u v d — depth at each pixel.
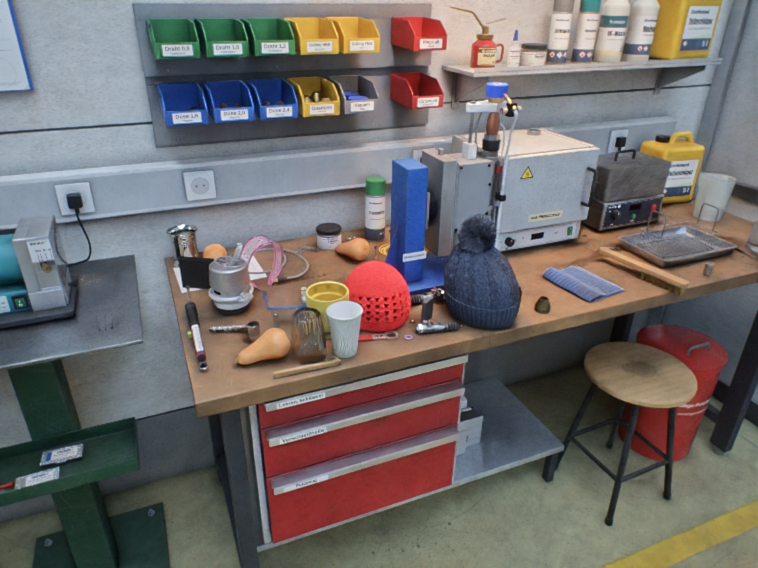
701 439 2.341
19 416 1.807
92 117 1.526
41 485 1.337
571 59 1.923
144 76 1.529
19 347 1.214
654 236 1.754
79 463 1.439
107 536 1.700
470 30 1.832
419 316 1.441
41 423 1.451
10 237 1.275
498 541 1.899
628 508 2.025
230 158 1.677
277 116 1.533
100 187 1.559
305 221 1.898
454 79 1.881
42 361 1.180
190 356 1.276
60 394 1.437
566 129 2.083
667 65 1.948
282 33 1.548
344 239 1.882
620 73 2.133
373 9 1.681
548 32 1.943
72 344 1.226
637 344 2.025
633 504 2.041
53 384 1.419
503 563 1.826
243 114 1.496
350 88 1.736
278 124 1.705
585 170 1.722
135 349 1.861
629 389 1.796
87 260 1.595
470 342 1.354
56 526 1.938
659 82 2.216
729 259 1.766
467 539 1.905
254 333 1.319
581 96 2.110
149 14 1.470
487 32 1.739
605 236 1.924
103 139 1.559
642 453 2.252
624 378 1.847
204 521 1.961
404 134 1.900
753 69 2.182
